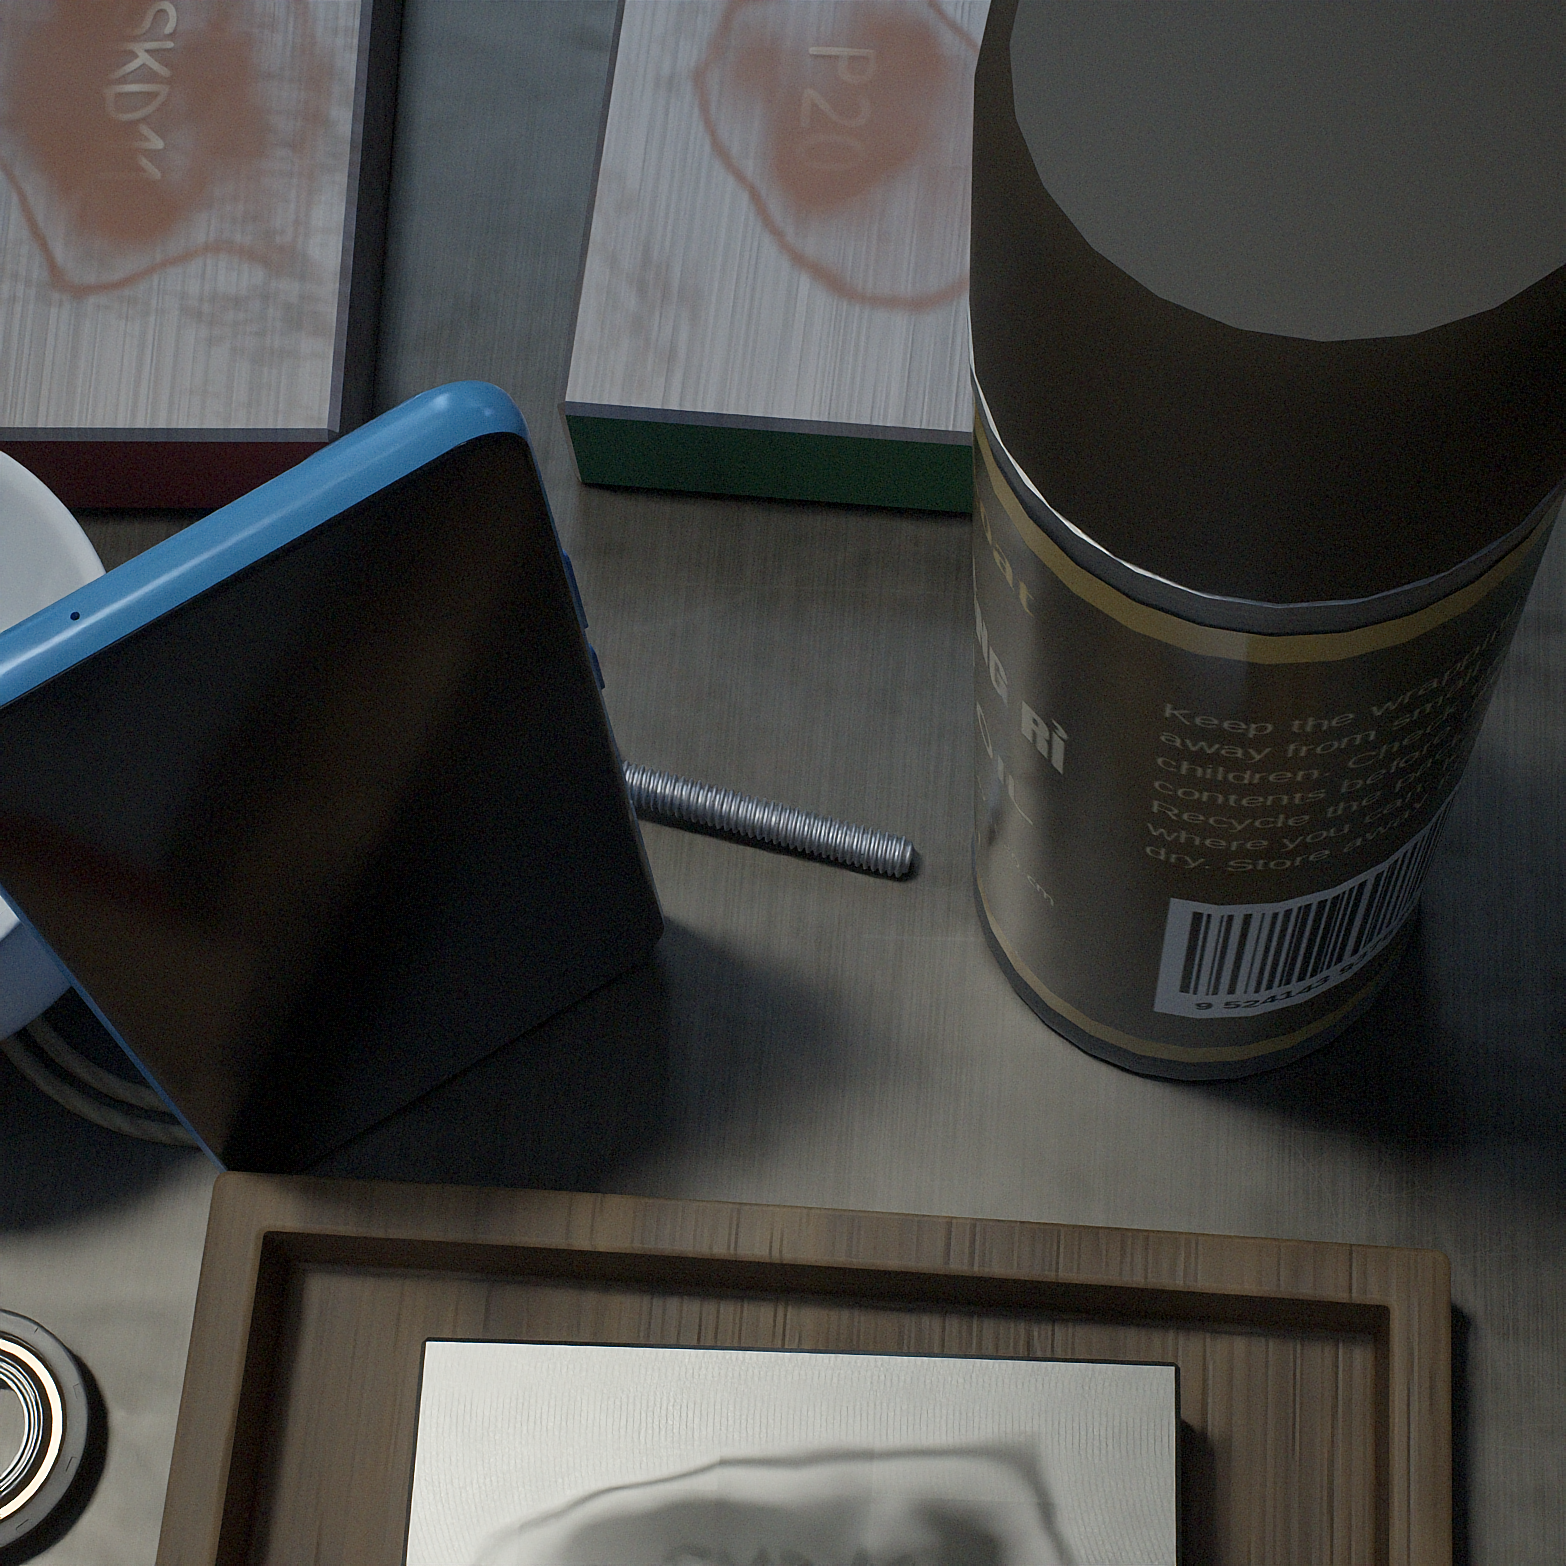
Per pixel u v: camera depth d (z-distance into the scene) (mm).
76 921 378
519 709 397
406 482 341
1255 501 310
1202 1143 475
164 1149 484
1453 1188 471
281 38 524
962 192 507
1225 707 354
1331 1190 472
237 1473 450
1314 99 297
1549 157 293
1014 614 370
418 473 341
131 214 513
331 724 374
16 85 524
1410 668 351
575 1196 455
